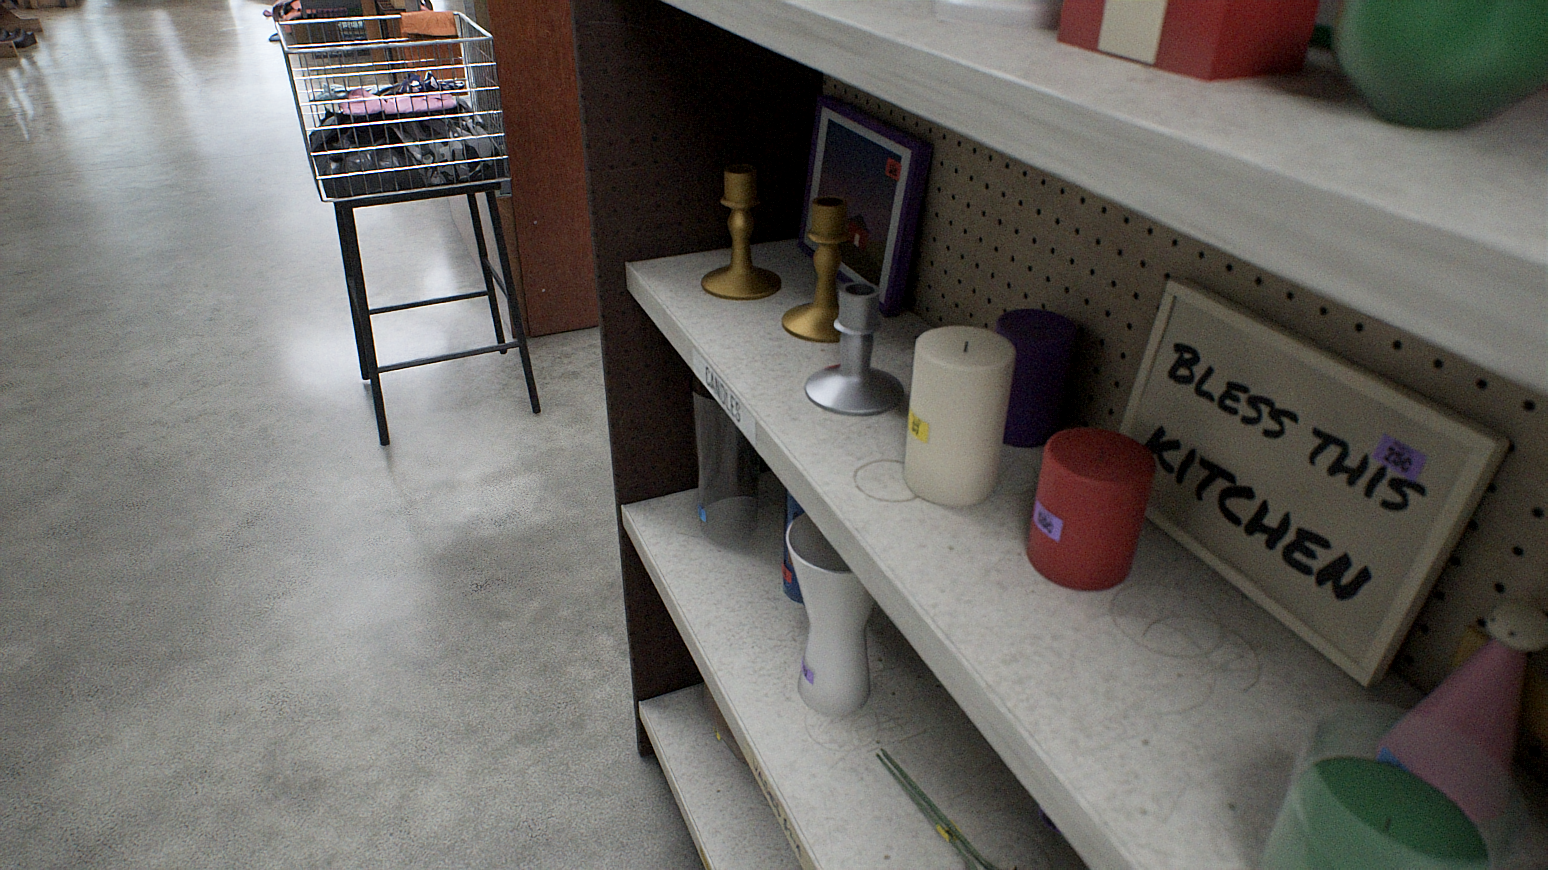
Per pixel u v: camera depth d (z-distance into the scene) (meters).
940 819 0.897
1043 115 0.439
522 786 1.549
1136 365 0.769
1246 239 0.353
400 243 3.534
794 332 0.999
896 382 0.906
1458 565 0.564
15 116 4.957
